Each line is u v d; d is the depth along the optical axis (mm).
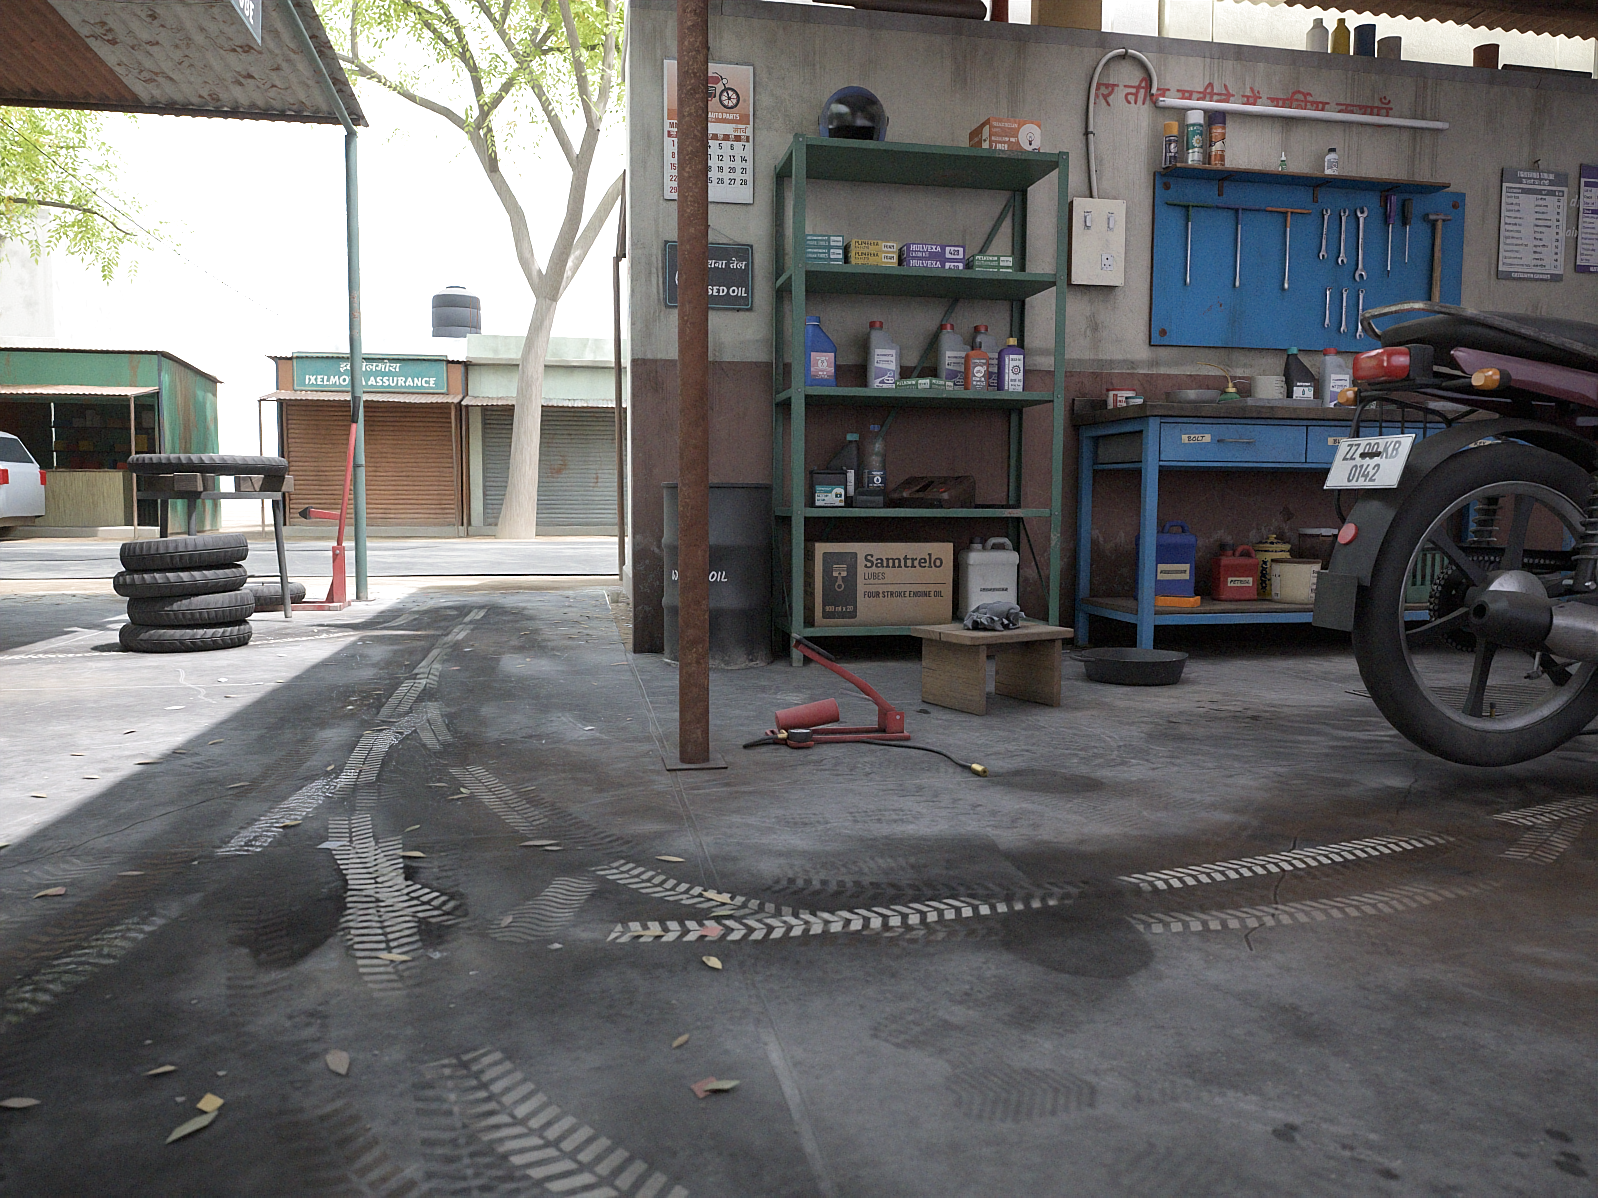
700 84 2193
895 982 1273
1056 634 2962
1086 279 4133
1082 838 1821
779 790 2115
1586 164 4535
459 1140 953
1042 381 4185
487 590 6664
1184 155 4155
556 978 1279
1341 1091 1038
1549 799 2068
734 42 3877
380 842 1790
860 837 1822
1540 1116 994
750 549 3631
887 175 3905
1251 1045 1127
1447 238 4434
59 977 1269
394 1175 902
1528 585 2116
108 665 3632
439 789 2108
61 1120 976
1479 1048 1120
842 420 4056
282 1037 1133
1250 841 1808
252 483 4785
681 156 2206
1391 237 4387
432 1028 1155
